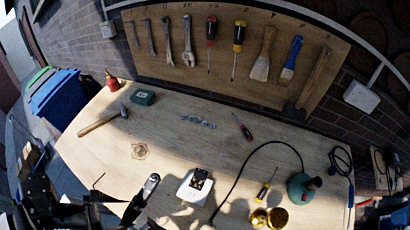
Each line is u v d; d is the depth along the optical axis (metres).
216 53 0.453
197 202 0.350
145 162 0.457
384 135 0.304
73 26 0.556
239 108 0.631
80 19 0.500
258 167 0.447
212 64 0.494
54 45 0.829
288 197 0.366
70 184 0.985
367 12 0.122
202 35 0.418
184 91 0.684
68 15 0.484
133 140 0.513
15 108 1.866
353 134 0.425
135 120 0.577
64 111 0.750
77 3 0.406
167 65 0.548
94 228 0.135
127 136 0.524
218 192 0.398
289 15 0.285
